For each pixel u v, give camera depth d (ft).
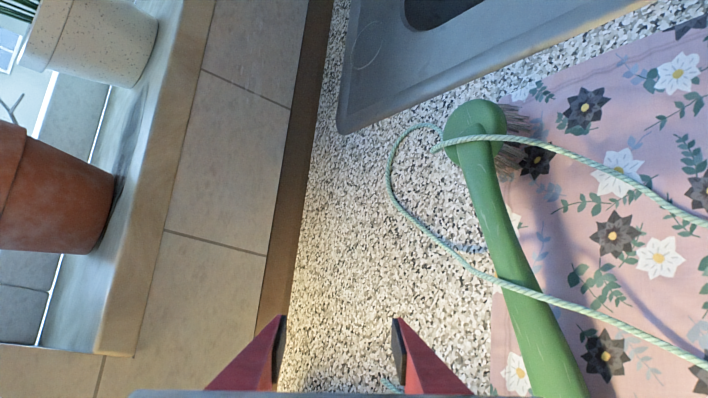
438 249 1.174
